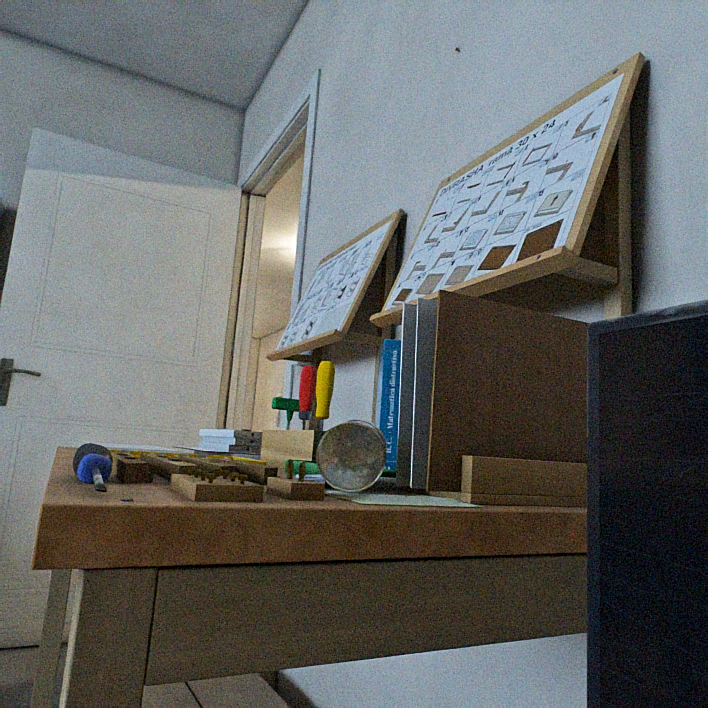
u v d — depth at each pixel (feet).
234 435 4.110
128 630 1.150
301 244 6.155
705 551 1.116
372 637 1.396
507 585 1.607
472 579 1.554
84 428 7.591
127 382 7.923
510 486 1.813
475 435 1.834
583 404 2.076
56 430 7.426
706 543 1.116
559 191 2.396
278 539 1.309
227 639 1.237
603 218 2.592
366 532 1.415
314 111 6.400
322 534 1.360
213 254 8.745
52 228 7.668
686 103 2.297
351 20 5.842
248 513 1.284
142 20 7.877
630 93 2.383
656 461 1.233
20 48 8.333
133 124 8.963
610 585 1.291
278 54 8.351
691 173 2.235
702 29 2.279
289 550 1.318
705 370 1.165
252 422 30.654
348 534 1.392
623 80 2.438
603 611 1.298
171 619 1.189
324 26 6.606
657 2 2.491
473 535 1.565
